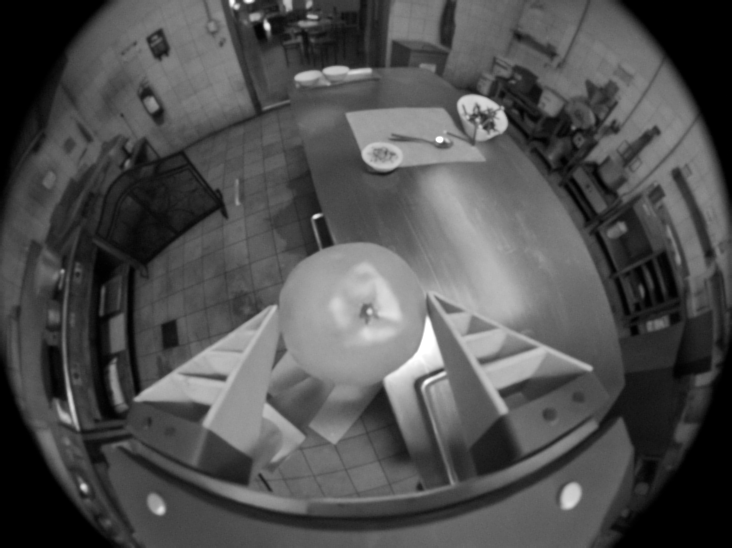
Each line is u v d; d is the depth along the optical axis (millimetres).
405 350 83
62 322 365
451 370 70
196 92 1340
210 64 1149
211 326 1185
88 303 634
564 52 895
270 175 1602
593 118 961
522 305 433
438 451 328
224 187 1574
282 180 1579
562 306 430
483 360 71
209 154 1754
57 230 467
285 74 2442
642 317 953
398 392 376
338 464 928
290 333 82
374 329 81
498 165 591
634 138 717
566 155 1582
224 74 1333
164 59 786
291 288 87
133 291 1235
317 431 991
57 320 336
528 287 449
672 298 518
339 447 969
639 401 378
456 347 66
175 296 1242
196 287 1271
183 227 1370
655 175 628
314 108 679
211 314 1212
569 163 1560
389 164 515
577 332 404
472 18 1207
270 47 3415
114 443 447
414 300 88
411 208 515
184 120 1541
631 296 1075
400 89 749
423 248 478
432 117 663
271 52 3155
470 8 1066
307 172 1605
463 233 494
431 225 499
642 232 1015
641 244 1059
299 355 82
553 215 532
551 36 869
